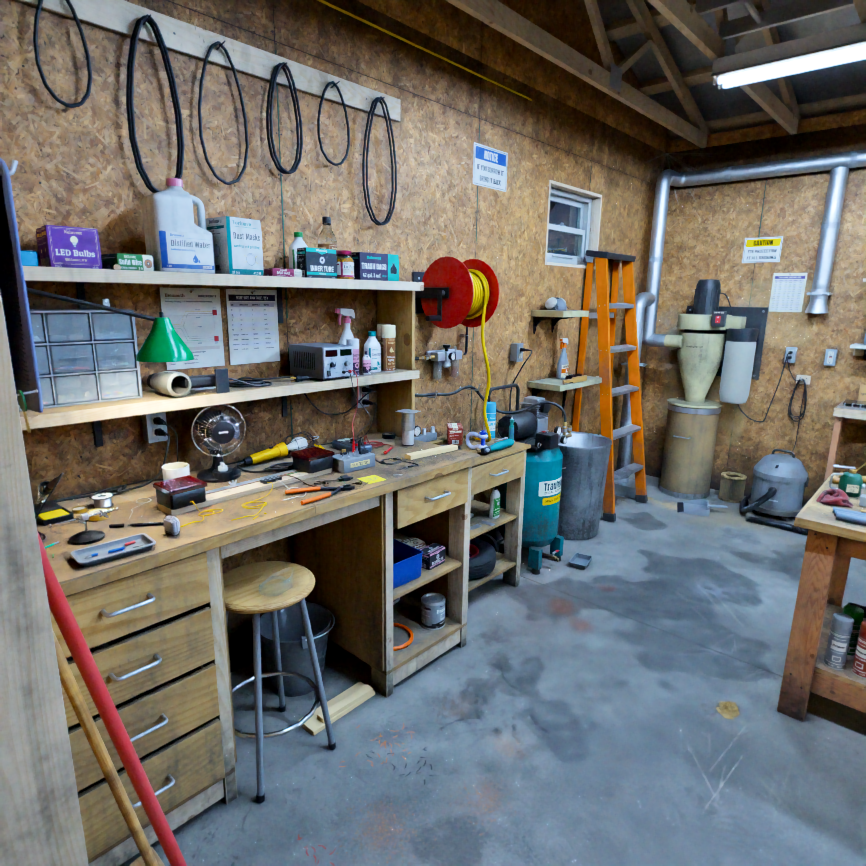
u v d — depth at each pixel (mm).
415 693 2321
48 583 813
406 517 2175
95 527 1626
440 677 2421
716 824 1757
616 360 4663
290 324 2368
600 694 2330
